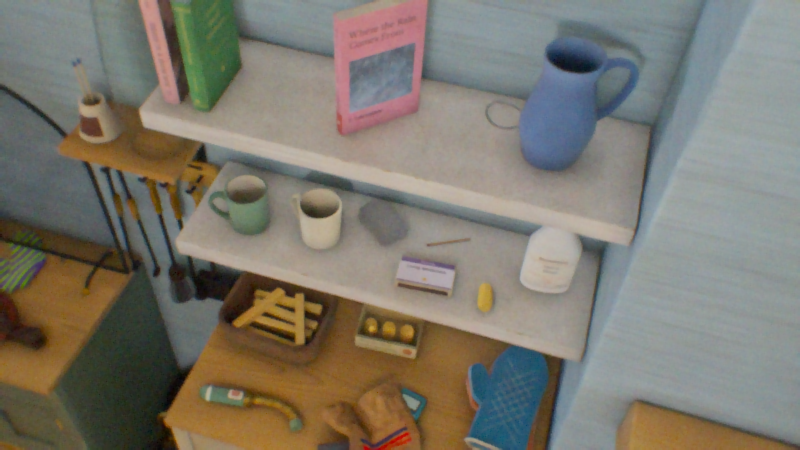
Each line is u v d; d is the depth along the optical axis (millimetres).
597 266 1559
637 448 1323
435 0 1274
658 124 1267
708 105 920
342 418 1703
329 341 1891
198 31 1204
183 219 1943
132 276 2104
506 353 1804
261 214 1547
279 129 1290
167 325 2378
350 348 1880
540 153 1211
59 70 1676
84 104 1586
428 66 1373
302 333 1837
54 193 1863
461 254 1567
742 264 1084
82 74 1533
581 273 1546
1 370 1885
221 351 1864
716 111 922
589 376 1384
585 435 1531
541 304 1494
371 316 1938
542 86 1157
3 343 1933
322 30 1386
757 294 1118
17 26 1617
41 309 1999
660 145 1180
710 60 964
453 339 1906
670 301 1180
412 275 1500
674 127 1095
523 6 1236
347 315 1941
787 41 840
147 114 1311
